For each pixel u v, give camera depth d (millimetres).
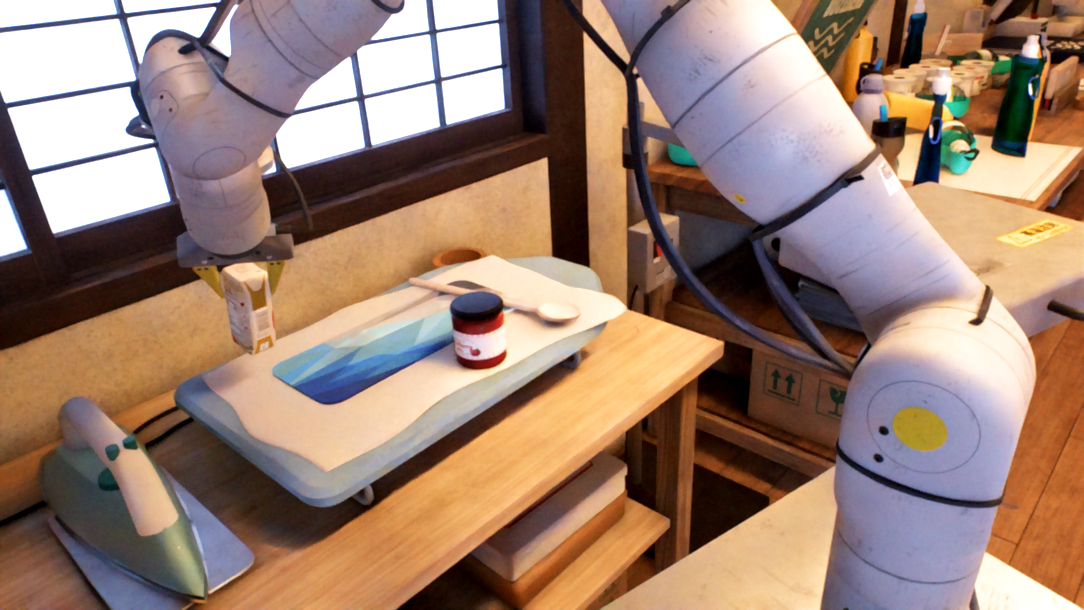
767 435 1952
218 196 612
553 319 1010
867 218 451
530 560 1107
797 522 758
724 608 668
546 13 1450
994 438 404
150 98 533
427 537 803
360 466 776
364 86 1301
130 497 706
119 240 1052
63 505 795
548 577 1152
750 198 456
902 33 2865
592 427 963
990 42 3177
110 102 1016
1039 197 1508
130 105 1035
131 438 720
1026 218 1012
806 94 425
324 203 1226
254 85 513
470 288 1140
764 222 476
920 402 415
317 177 1256
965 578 470
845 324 1797
